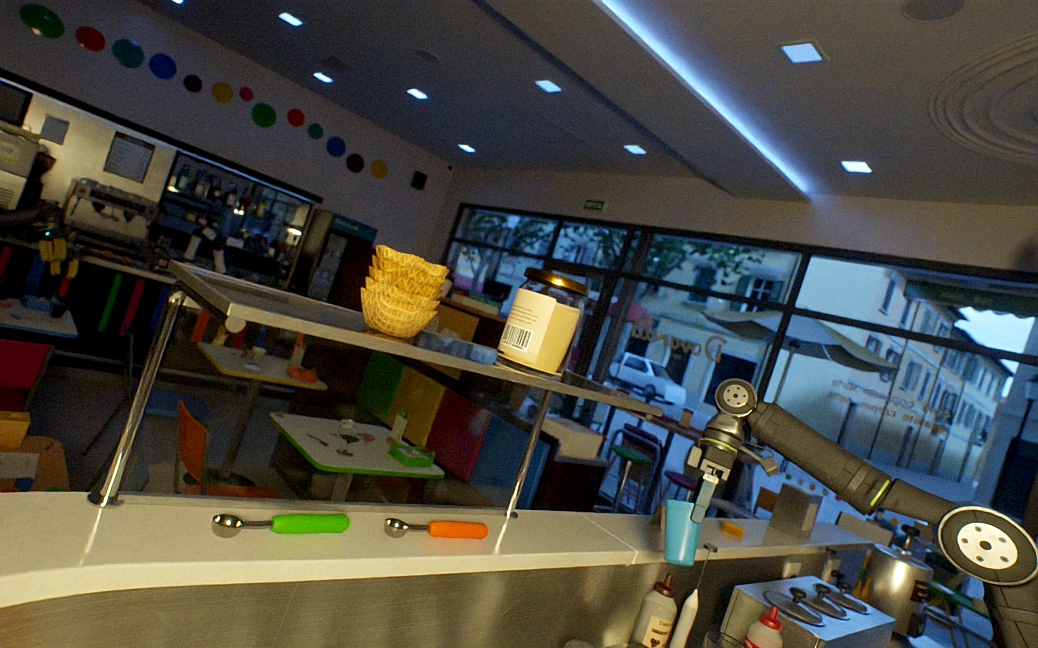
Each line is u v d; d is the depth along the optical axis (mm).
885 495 967
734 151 4302
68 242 3149
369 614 856
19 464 2063
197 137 6635
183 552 687
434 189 8611
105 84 6031
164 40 6262
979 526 893
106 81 6031
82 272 4377
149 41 6184
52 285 4283
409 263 713
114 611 644
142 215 6019
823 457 1023
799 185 4762
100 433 3343
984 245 3930
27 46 5667
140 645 668
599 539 1229
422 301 724
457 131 6852
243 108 6867
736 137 4053
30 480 1913
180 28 6329
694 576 1437
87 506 715
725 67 3373
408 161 8273
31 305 3031
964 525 902
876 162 3901
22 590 583
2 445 2151
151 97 6291
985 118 3022
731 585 1574
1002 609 883
